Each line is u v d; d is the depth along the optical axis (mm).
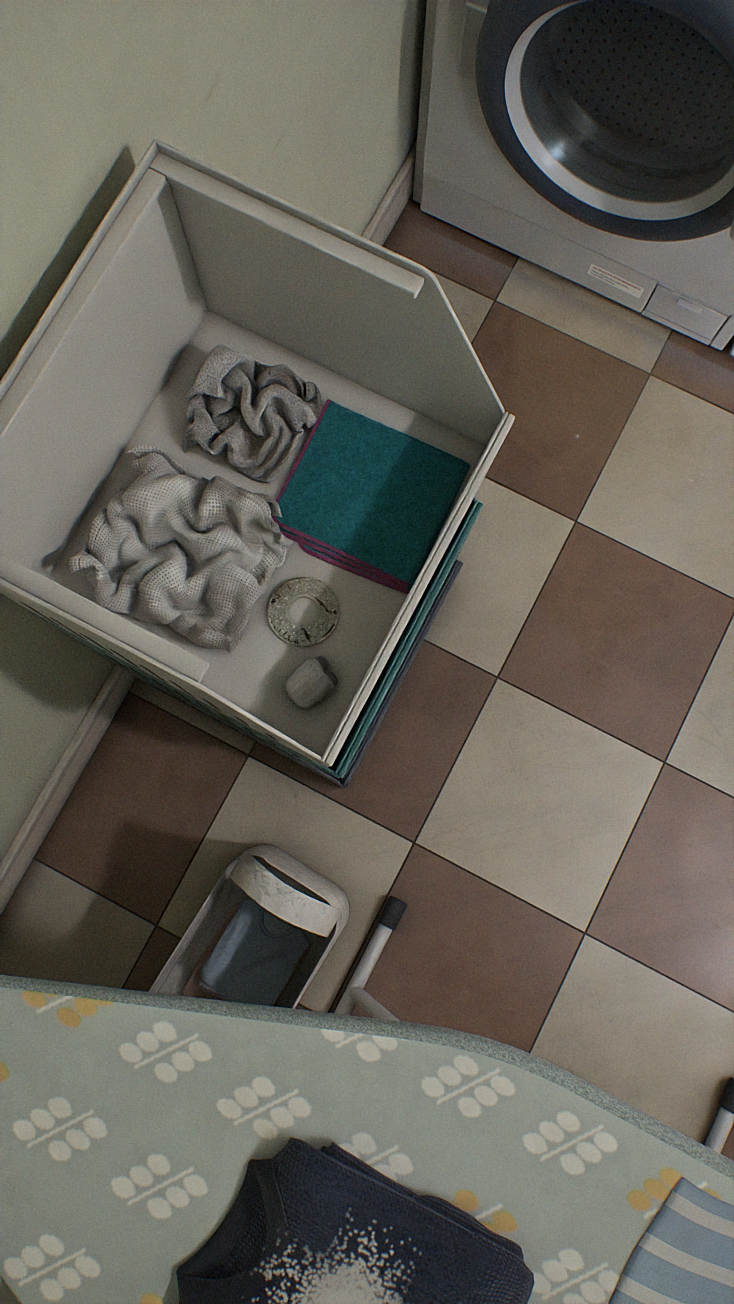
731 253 1412
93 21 715
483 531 1599
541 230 1576
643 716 1544
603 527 1600
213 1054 623
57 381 841
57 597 745
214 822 1515
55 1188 609
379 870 1502
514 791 1523
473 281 1679
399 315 870
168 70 838
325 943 1476
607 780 1526
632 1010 1465
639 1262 600
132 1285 599
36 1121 616
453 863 1504
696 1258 601
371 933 1485
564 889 1496
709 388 1643
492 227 1631
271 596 1006
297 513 1019
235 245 900
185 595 971
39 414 840
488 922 1488
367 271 794
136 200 805
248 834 1512
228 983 1414
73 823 1515
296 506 1022
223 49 906
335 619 1002
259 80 1002
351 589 1012
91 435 951
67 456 925
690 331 1629
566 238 1565
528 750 1535
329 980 1473
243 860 1260
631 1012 1464
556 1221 605
